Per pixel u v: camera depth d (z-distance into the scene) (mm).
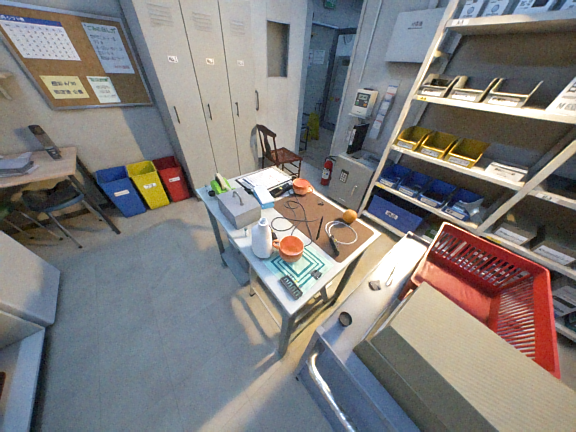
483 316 582
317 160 3416
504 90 1223
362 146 2250
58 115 1526
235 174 2353
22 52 1276
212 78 1645
